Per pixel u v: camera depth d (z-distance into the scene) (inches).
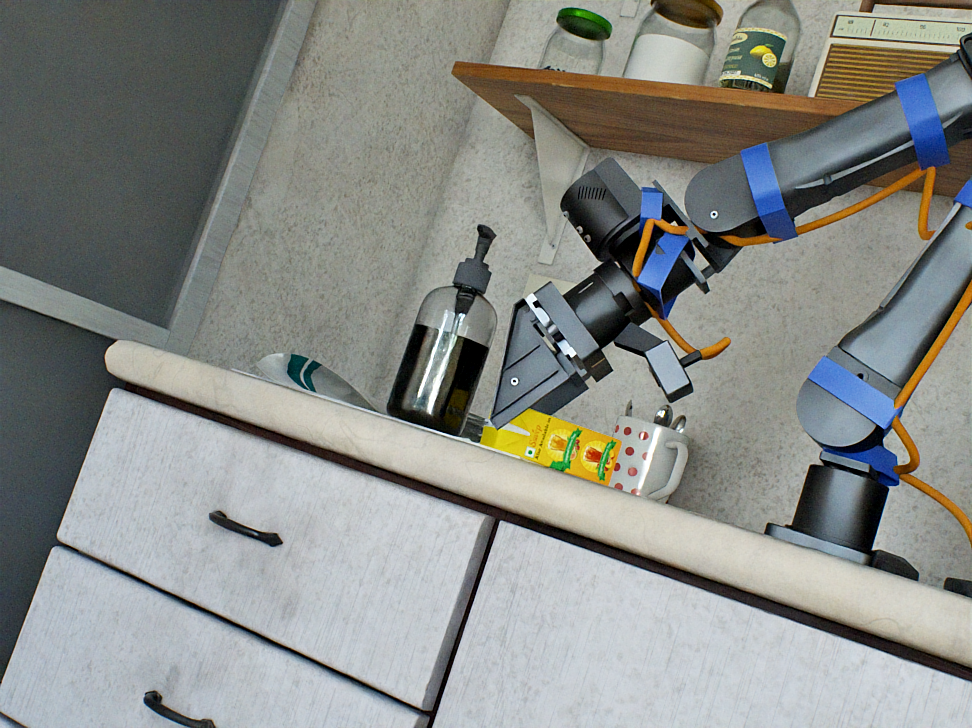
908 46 53.38
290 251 62.19
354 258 65.86
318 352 65.08
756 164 42.45
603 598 36.80
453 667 38.67
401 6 65.04
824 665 33.19
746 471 57.39
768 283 59.35
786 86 61.70
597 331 43.24
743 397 58.43
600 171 44.54
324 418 43.00
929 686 31.79
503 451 42.85
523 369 42.73
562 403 45.16
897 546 53.21
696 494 58.28
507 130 69.49
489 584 38.79
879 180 57.01
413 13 65.84
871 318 40.21
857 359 40.39
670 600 35.77
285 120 60.31
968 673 32.16
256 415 44.72
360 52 63.36
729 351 59.40
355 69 63.31
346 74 62.89
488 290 67.20
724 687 34.34
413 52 66.41
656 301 43.41
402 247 68.66
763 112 53.48
